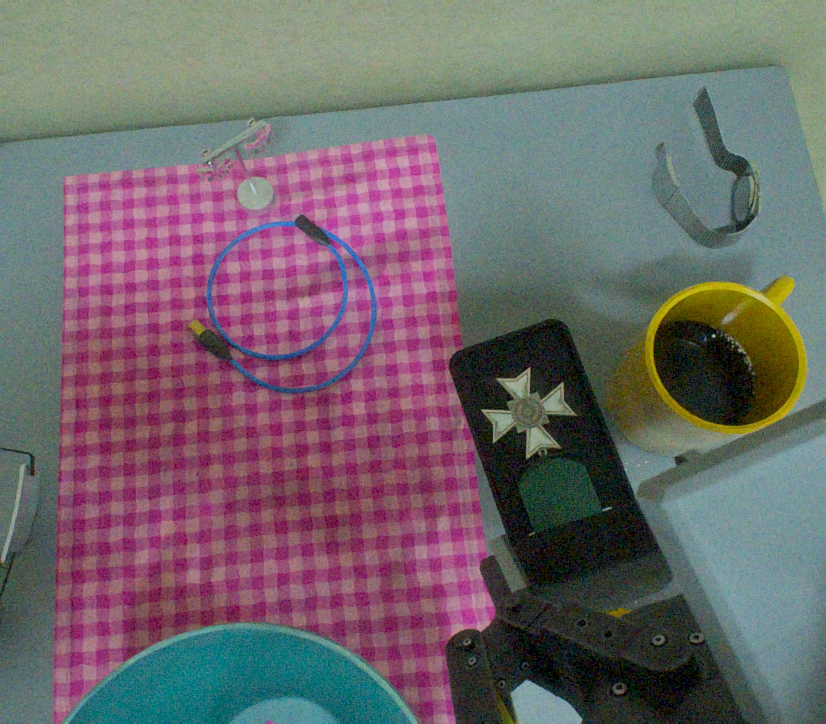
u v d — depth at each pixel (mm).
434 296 489
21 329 488
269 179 512
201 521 454
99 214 507
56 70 467
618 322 484
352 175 512
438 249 497
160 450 466
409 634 437
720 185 507
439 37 474
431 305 487
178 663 365
